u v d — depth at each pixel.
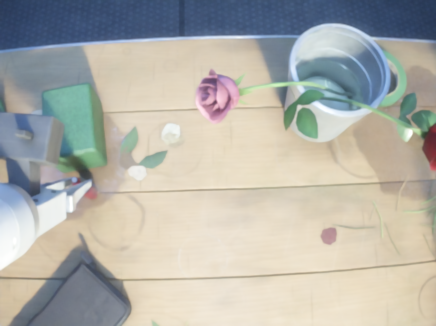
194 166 0.643
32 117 0.401
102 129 0.637
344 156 0.651
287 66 0.692
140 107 0.668
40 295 0.587
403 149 0.655
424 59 0.702
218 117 0.460
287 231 0.618
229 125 0.662
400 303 0.590
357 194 0.635
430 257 0.608
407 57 0.702
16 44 1.710
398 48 0.707
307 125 0.460
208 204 0.628
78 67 0.687
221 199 0.630
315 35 0.552
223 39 0.704
